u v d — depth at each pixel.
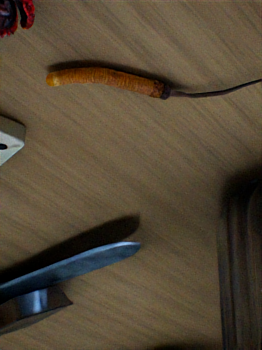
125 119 0.248
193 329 0.414
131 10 0.206
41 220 0.308
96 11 0.206
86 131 0.254
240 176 0.278
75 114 0.246
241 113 0.245
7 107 0.243
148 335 0.422
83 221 0.309
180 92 0.231
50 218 0.306
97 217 0.306
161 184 0.283
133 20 0.209
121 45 0.218
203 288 0.366
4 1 0.198
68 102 0.241
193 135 0.256
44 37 0.215
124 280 0.358
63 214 0.304
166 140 0.259
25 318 0.334
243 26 0.211
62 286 0.365
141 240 0.323
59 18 0.208
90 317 0.399
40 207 0.299
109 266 0.345
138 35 0.214
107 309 0.390
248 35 0.214
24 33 0.214
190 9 0.205
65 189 0.287
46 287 0.366
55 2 0.203
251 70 0.227
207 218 0.306
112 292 0.371
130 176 0.279
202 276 0.354
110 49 0.219
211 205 0.297
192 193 0.289
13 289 0.348
